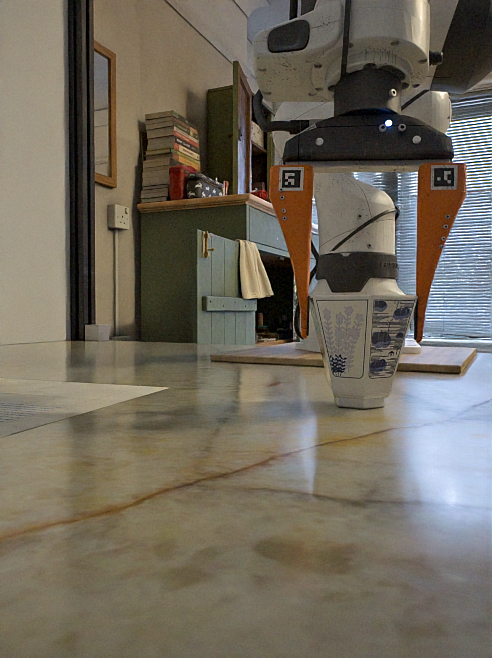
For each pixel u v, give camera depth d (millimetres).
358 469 238
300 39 388
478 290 3723
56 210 1177
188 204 2065
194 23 2583
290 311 3002
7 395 437
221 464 245
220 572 144
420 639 115
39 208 1135
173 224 2118
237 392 458
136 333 2223
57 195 1179
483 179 3697
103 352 881
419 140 382
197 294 1549
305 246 394
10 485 215
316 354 735
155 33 2313
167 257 2133
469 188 3728
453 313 3804
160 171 2137
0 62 1043
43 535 168
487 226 3695
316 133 396
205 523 177
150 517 182
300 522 178
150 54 2283
